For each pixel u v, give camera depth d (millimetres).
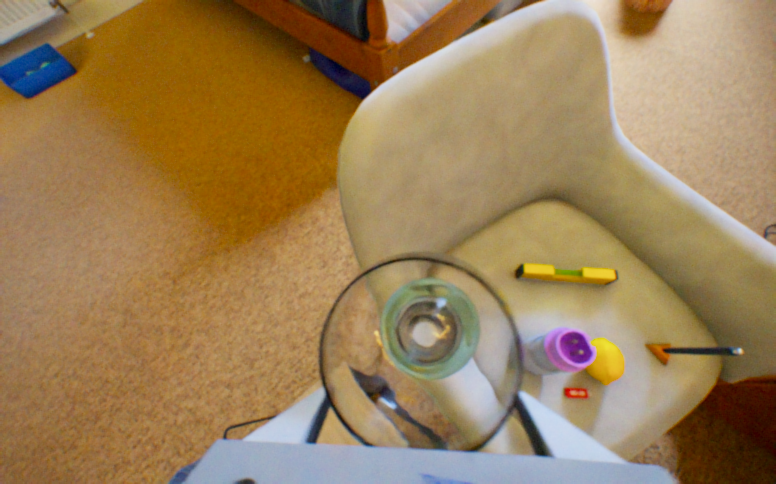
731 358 519
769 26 1442
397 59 1045
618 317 546
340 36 1126
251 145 1454
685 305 548
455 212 565
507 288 585
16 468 988
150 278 1216
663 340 527
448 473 69
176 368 1064
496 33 399
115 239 1307
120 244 1295
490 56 401
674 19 1523
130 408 1026
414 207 484
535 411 118
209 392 1022
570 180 625
